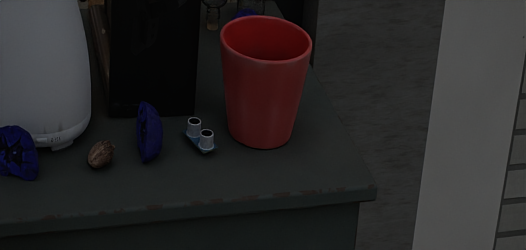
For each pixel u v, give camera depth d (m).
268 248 1.361
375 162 1.802
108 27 1.526
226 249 1.343
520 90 1.828
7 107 1.300
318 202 1.338
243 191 1.314
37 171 1.280
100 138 1.365
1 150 1.284
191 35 1.381
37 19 1.268
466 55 1.770
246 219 1.334
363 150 1.786
